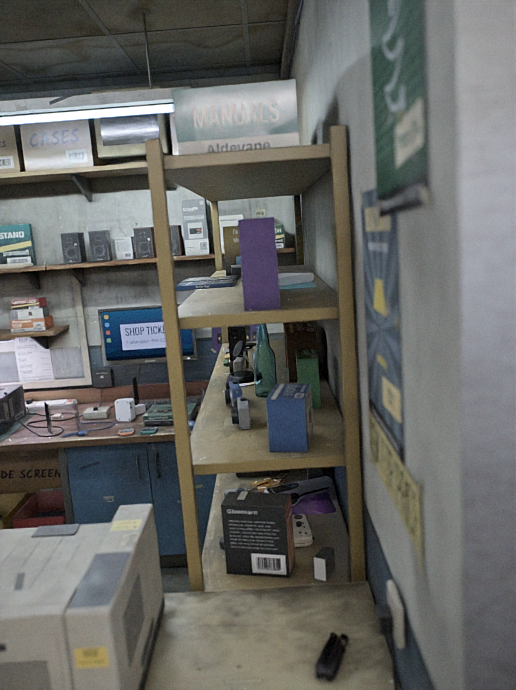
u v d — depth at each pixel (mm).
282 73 3124
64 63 3013
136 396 3538
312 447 1422
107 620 911
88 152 3086
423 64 646
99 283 3543
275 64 3316
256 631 1212
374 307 1048
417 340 766
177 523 3093
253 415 1699
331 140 1212
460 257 577
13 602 950
